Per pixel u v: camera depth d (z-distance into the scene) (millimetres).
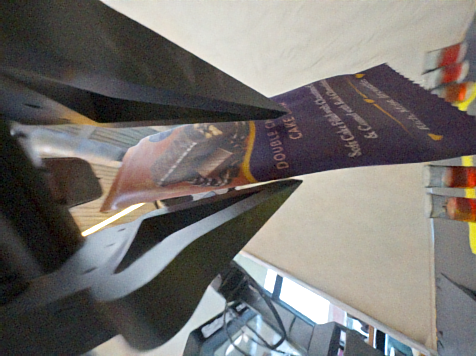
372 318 522
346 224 672
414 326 471
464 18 372
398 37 436
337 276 627
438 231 474
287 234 815
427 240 517
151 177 84
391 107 60
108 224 2144
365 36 445
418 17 385
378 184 661
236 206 55
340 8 394
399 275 526
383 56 496
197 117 59
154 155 94
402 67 515
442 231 448
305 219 789
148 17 500
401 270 528
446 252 416
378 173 677
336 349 258
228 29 492
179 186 76
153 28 534
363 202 665
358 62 527
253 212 52
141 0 457
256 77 674
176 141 94
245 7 426
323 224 729
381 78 73
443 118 53
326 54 517
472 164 330
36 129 1197
